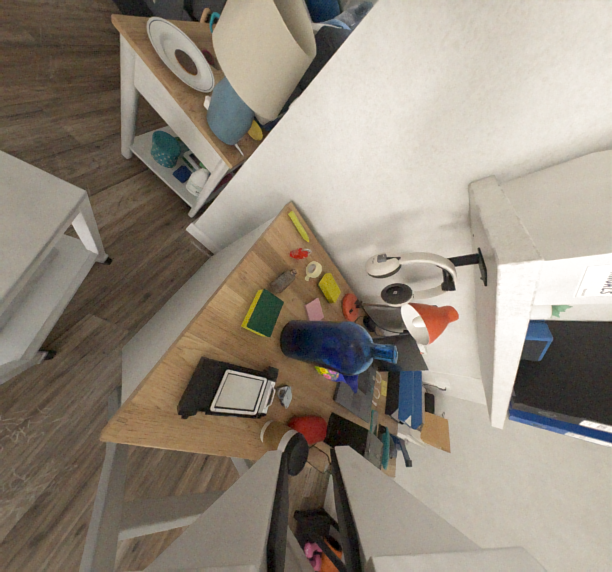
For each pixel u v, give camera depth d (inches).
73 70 28.84
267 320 15.82
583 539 35.24
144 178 34.12
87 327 26.78
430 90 12.02
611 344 18.56
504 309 11.51
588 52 9.18
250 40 14.48
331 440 20.92
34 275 18.05
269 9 13.04
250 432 14.72
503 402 22.96
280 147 18.50
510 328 12.59
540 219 10.36
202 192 31.81
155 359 13.50
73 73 28.80
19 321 18.21
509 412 23.51
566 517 37.40
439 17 9.94
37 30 26.58
